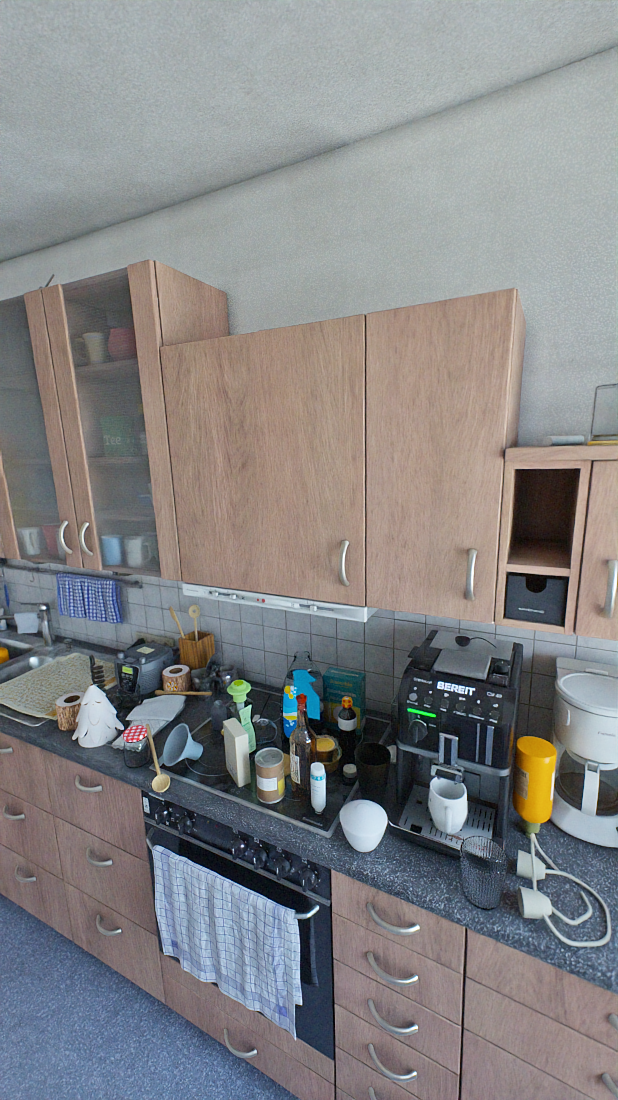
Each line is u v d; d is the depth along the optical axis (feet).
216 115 3.757
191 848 4.248
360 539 3.689
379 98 3.630
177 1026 5.100
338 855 3.432
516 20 3.034
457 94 3.623
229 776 4.265
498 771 3.284
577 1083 2.957
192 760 4.501
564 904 3.044
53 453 5.148
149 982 5.056
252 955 3.874
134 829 4.597
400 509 3.488
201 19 2.949
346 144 4.150
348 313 4.460
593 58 3.331
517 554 3.503
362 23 3.006
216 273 5.009
